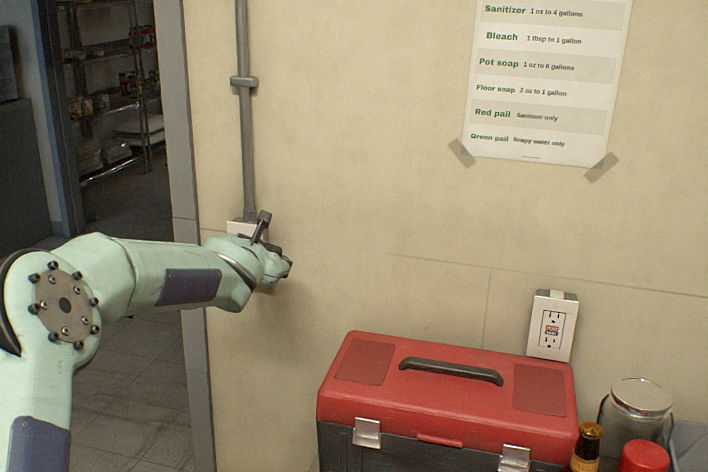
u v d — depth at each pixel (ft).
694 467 3.198
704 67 2.979
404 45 3.331
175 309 2.353
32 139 13.378
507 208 3.499
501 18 3.152
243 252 2.663
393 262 3.813
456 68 3.301
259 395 4.487
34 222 13.767
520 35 3.157
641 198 3.285
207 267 2.395
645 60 3.042
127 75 18.582
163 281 2.119
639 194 3.280
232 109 3.735
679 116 3.091
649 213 3.301
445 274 3.748
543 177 3.384
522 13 3.117
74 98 16.283
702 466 3.183
